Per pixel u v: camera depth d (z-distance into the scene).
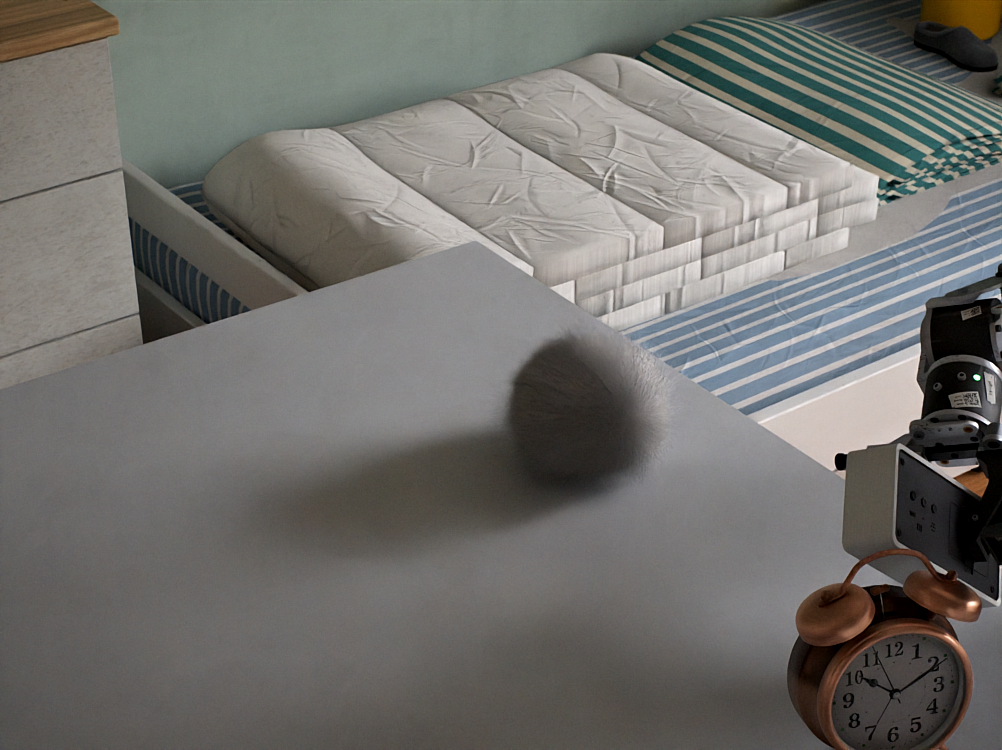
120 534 1.533
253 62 2.968
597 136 2.769
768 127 2.791
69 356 2.449
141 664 1.394
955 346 1.454
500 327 1.816
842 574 1.478
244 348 1.787
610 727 1.330
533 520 1.544
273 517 1.552
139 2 2.813
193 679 1.379
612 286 2.504
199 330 1.817
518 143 2.751
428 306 1.853
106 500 1.575
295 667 1.389
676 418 1.603
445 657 1.397
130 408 1.698
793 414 2.534
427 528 1.536
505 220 2.536
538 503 1.565
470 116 2.822
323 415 1.684
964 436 1.409
